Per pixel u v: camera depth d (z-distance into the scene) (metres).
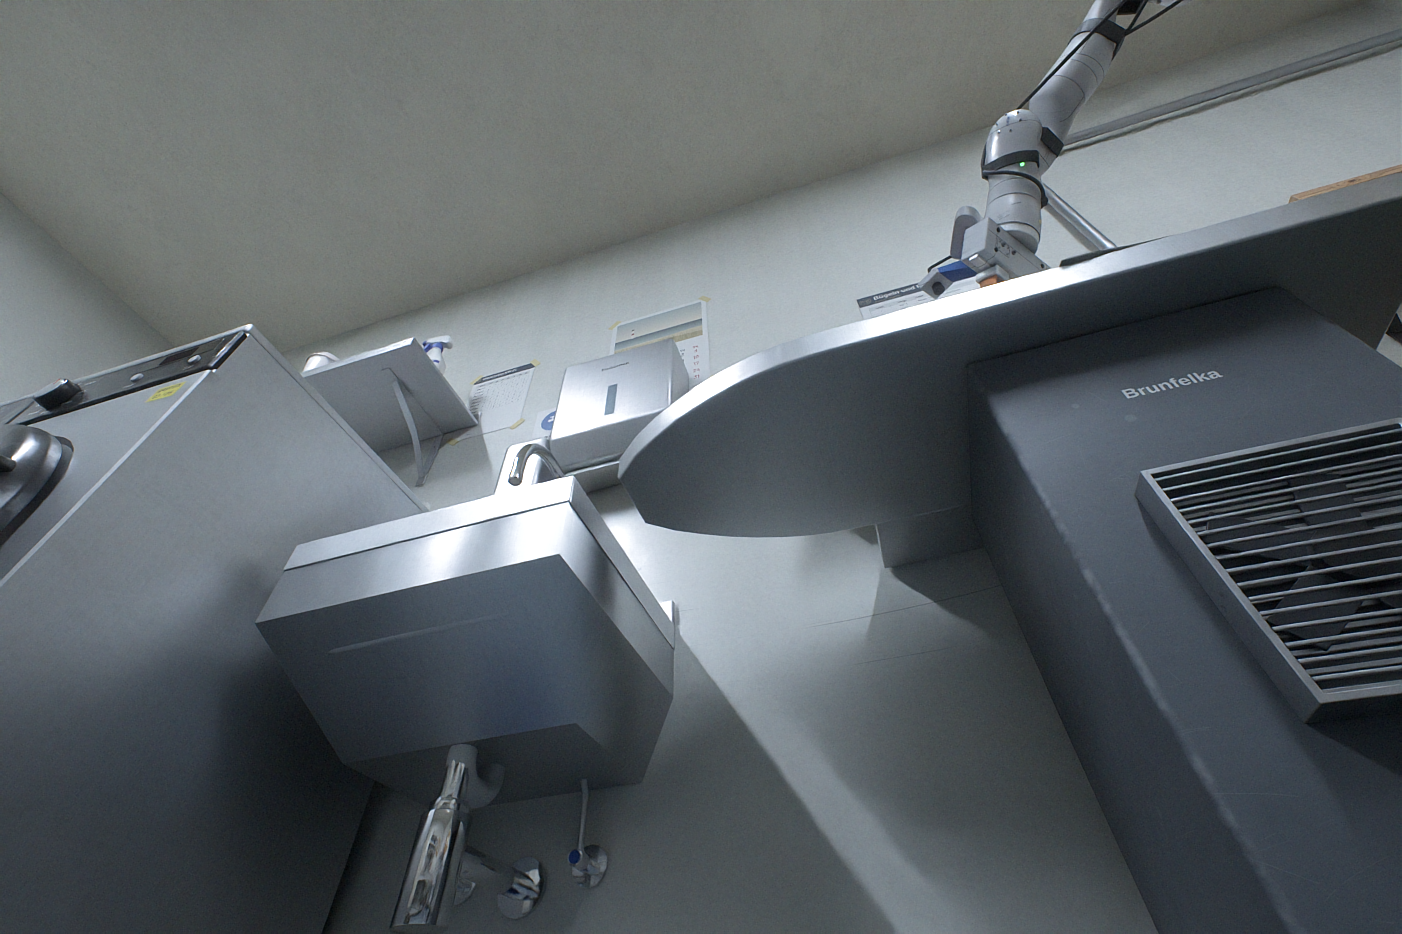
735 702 0.970
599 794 0.933
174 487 0.813
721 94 2.034
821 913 0.753
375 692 0.811
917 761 0.836
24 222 2.219
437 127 2.072
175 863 0.719
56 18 1.849
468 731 0.802
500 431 1.706
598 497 1.398
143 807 0.702
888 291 1.612
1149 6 1.914
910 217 1.855
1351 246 0.669
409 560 0.812
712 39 1.928
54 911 0.616
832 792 0.841
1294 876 0.370
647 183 2.222
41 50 1.902
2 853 0.591
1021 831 0.751
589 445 1.353
